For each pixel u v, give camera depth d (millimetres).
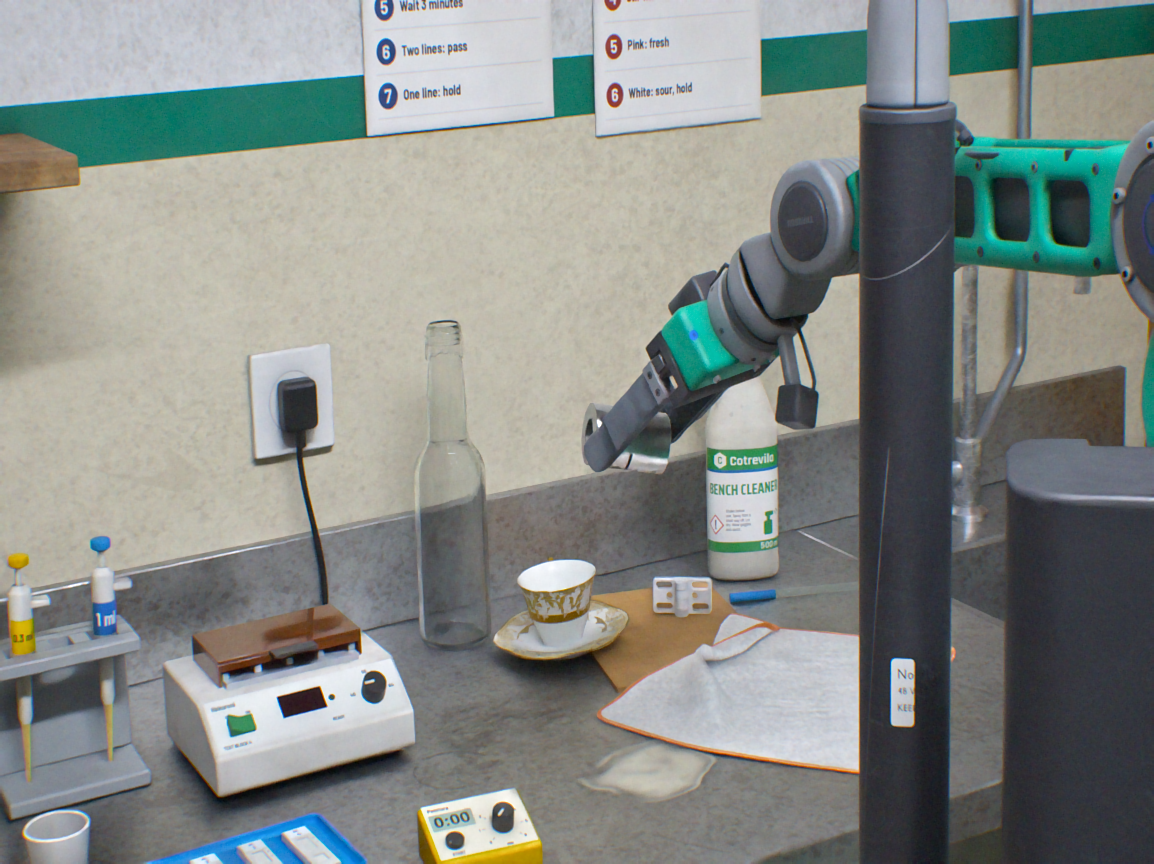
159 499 1834
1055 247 1180
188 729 1630
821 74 2131
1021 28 2216
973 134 2248
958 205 1277
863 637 1078
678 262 2077
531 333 2002
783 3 2093
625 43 2001
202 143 1803
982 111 2249
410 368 1941
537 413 2020
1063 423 2361
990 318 2302
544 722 1709
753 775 1590
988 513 2214
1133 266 1099
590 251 2022
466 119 1926
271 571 1882
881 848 1088
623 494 2066
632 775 1597
